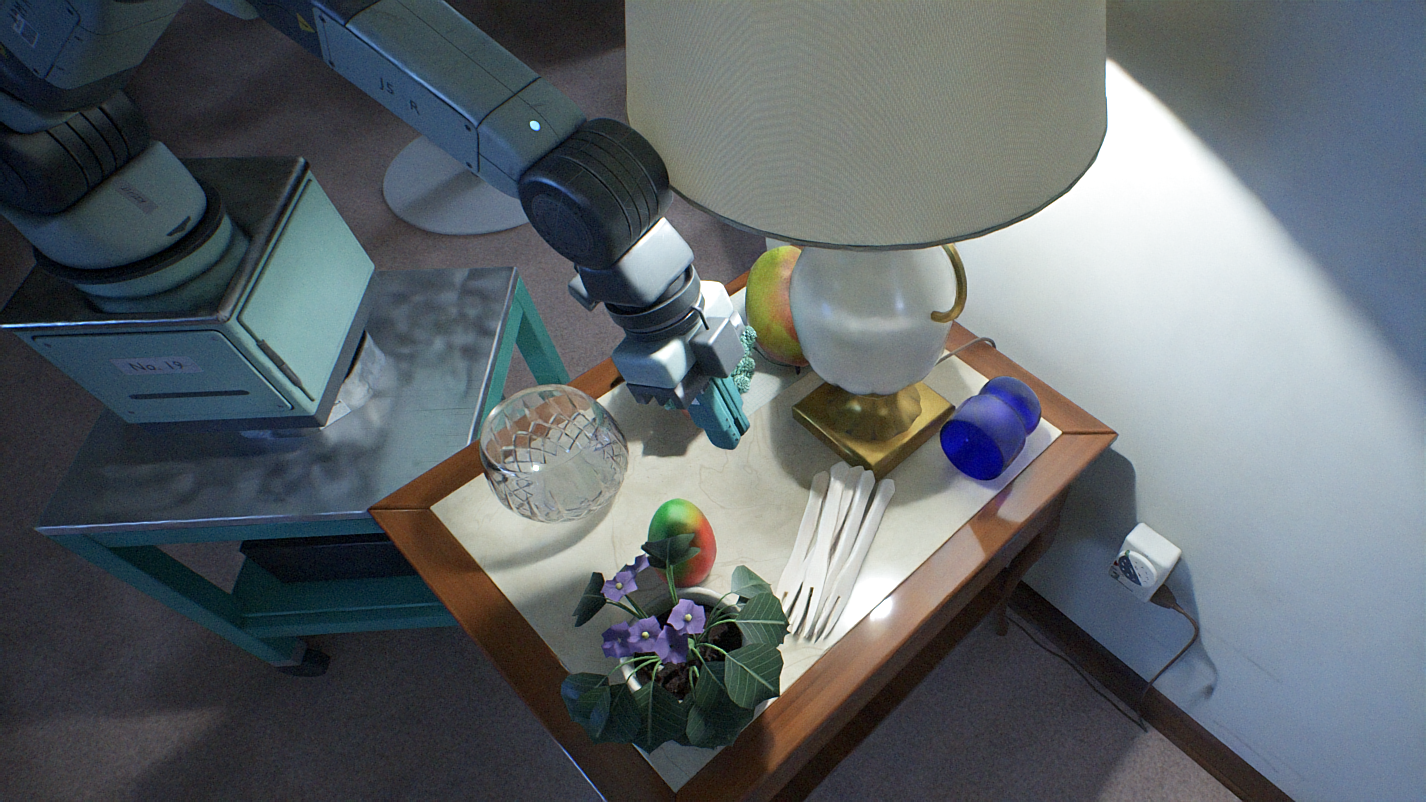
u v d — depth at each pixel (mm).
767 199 497
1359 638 902
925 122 460
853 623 798
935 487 890
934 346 763
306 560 1140
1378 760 1012
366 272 1020
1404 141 566
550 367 1296
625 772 714
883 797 1265
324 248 939
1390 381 685
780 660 635
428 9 482
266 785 1242
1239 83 621
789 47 433
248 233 839
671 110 497
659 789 707
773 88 450
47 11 538
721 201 511
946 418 928
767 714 746
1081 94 516
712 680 626
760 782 715
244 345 816
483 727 1302
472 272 1158
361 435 996
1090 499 1105
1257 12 581
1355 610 880
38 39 562
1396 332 655
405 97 487
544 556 827
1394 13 524
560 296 1836
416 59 469
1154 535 1026
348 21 462
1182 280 772
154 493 940
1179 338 819
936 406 917
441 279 1148
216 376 845
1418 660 860
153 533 940
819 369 785
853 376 764
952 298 760
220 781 1243
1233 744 1238
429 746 1282
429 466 974
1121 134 721
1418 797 1001
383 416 1013
